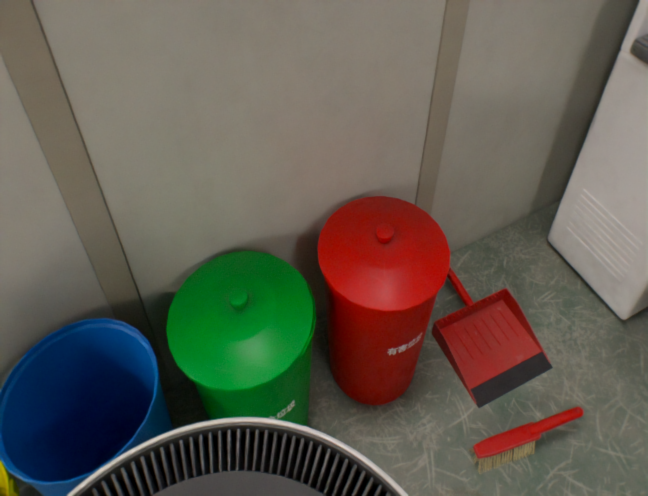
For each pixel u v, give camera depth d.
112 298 1.083
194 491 0.264
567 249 1.582
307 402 1.205
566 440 1.287
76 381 1.100
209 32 0.854
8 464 0.876
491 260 1.624
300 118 1.045
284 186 1.132
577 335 1.464
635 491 1.217
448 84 1.184
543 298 1.539
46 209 0.901
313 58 0.977
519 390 1.365
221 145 0.993
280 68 0.956
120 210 0.972
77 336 1.039
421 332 1.174
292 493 0.263
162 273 1.113
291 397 1.060
